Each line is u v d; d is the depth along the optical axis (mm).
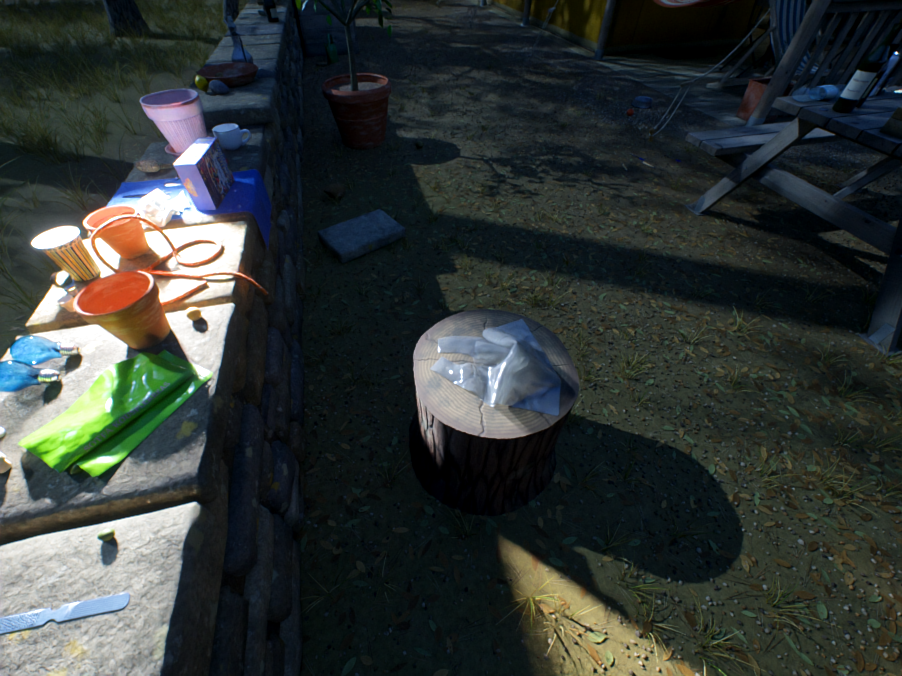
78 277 948
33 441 623
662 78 4706
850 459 1385
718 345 1759
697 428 1469
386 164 3089
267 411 1119
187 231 1110
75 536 559
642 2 5177
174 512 581
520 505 1276
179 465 631
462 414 1004
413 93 4210
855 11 2992
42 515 580
